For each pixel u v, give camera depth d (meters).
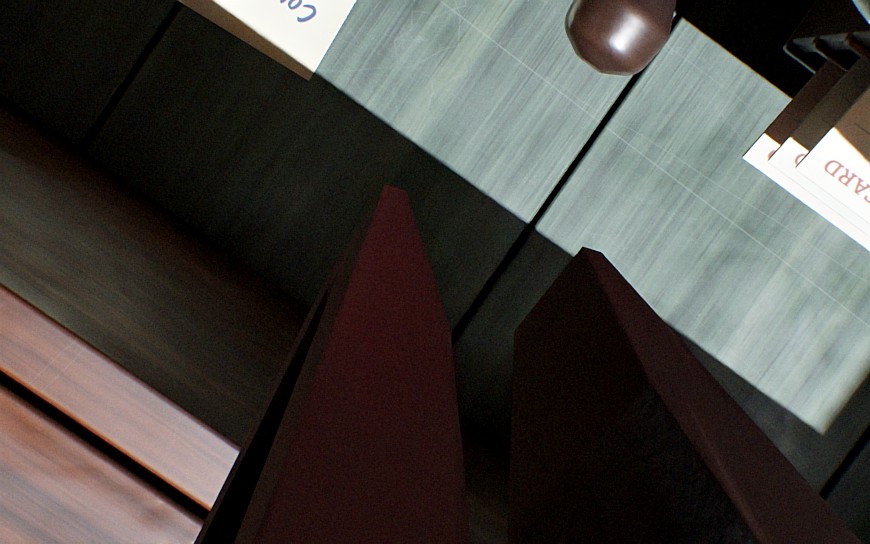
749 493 0.082
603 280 0.098
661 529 0.085
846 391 0.554
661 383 0.089
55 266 0.363
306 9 0.530
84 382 0.324
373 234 0.089
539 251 0.544
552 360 0.101
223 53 0.531
